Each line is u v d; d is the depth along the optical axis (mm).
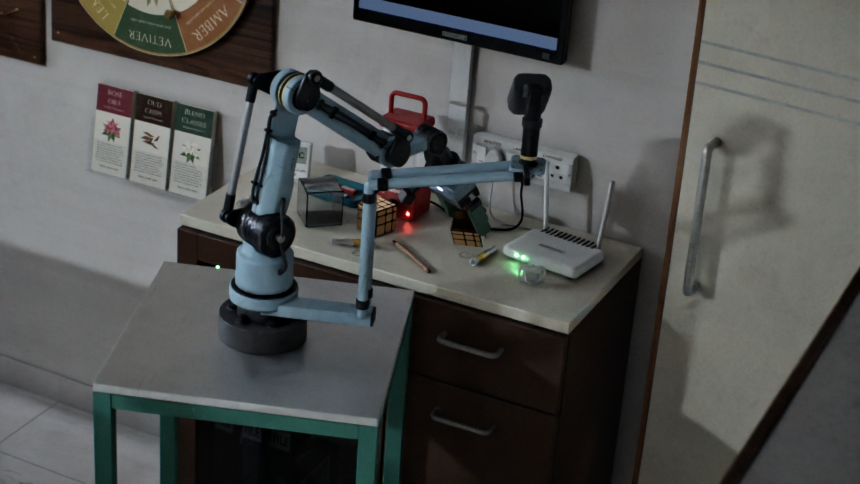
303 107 2945
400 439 3450
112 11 3910
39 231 4305
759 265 3292
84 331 4359
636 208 3567
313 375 3019
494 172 2931
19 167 4259
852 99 3086
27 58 4103
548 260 3433
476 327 3341
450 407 3435
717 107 3224
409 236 3550
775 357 3342
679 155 3297
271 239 3014
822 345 689
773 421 631
